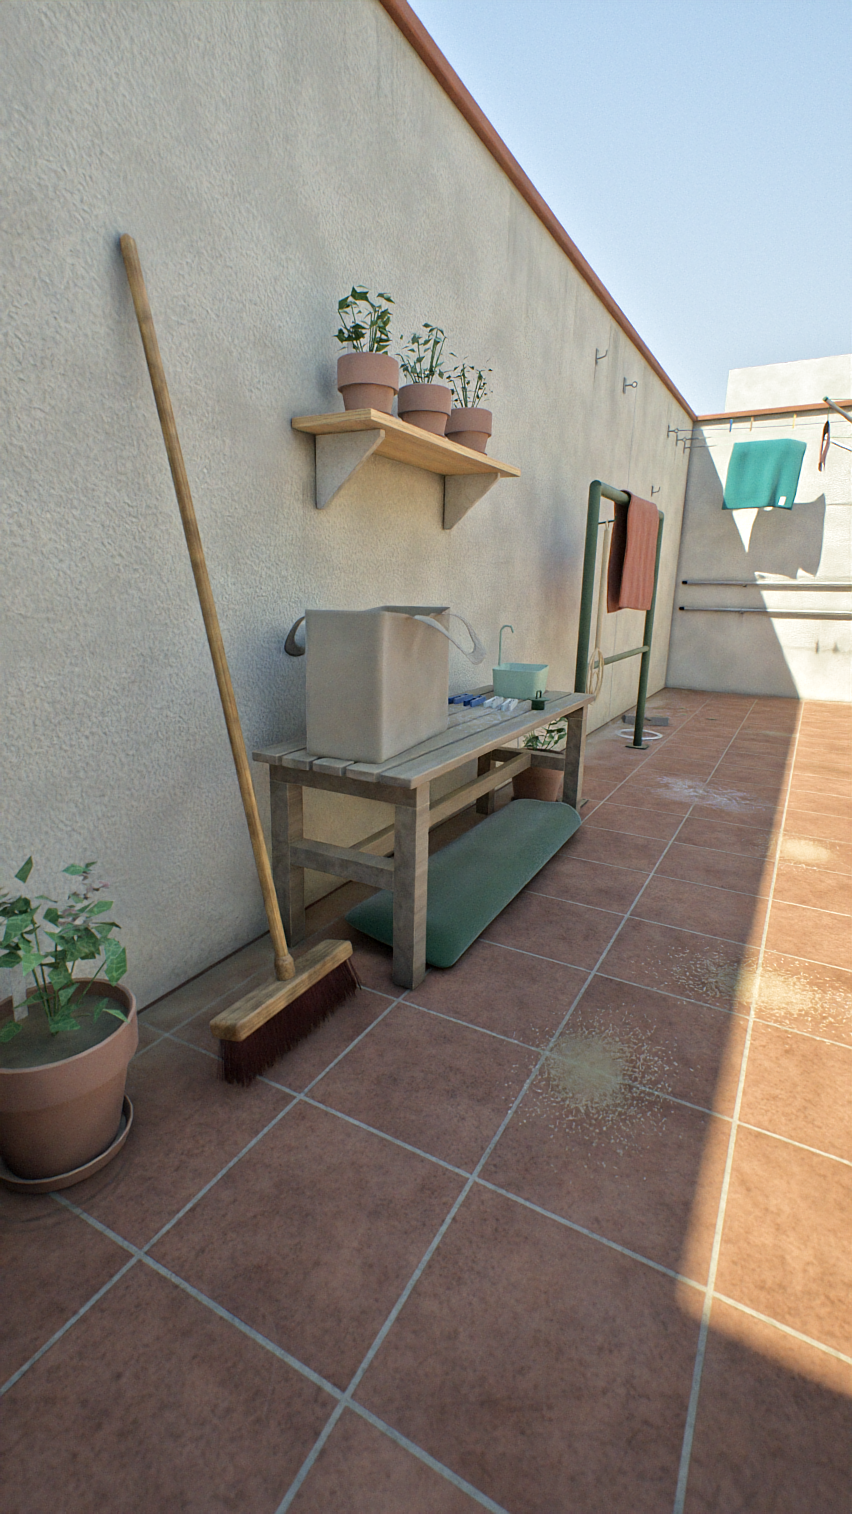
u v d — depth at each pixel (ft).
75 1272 2.700
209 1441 2.193
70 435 3.446
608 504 11.779
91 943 3.238
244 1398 2.303
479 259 6.793
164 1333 2.490
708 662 18.076
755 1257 2.813
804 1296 2.671
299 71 4.466
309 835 5.590
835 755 11.325
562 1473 2.134
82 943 3.188
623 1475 2.134
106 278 3.512
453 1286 2.664
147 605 3.958
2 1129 2.969
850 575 16.238
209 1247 2.800
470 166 6.422
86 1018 3.282
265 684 4.901
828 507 16.197
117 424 3.657
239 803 4.828
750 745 11.927
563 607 10.430
